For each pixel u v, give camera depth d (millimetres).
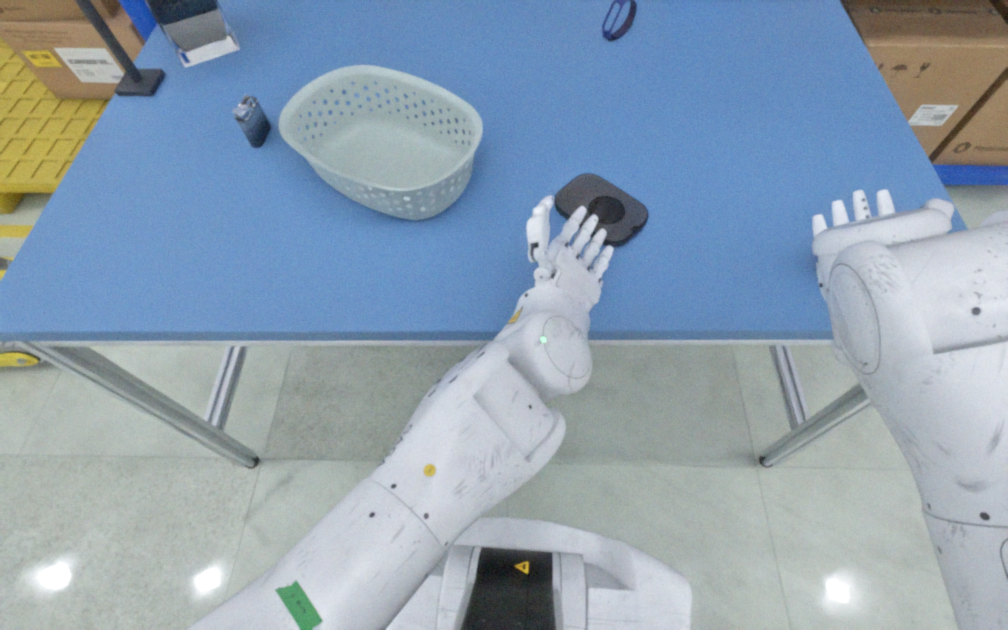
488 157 792
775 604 1110
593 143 808
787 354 1171
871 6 1322
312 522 1194
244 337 653
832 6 1000
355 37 950
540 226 541
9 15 1499
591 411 1329
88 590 1124
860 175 773
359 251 702
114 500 1219
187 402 1342
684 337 655
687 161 788
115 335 647
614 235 697
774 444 1187
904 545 1169
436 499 351
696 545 1169
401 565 325
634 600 782
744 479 1243
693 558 1156
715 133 819
